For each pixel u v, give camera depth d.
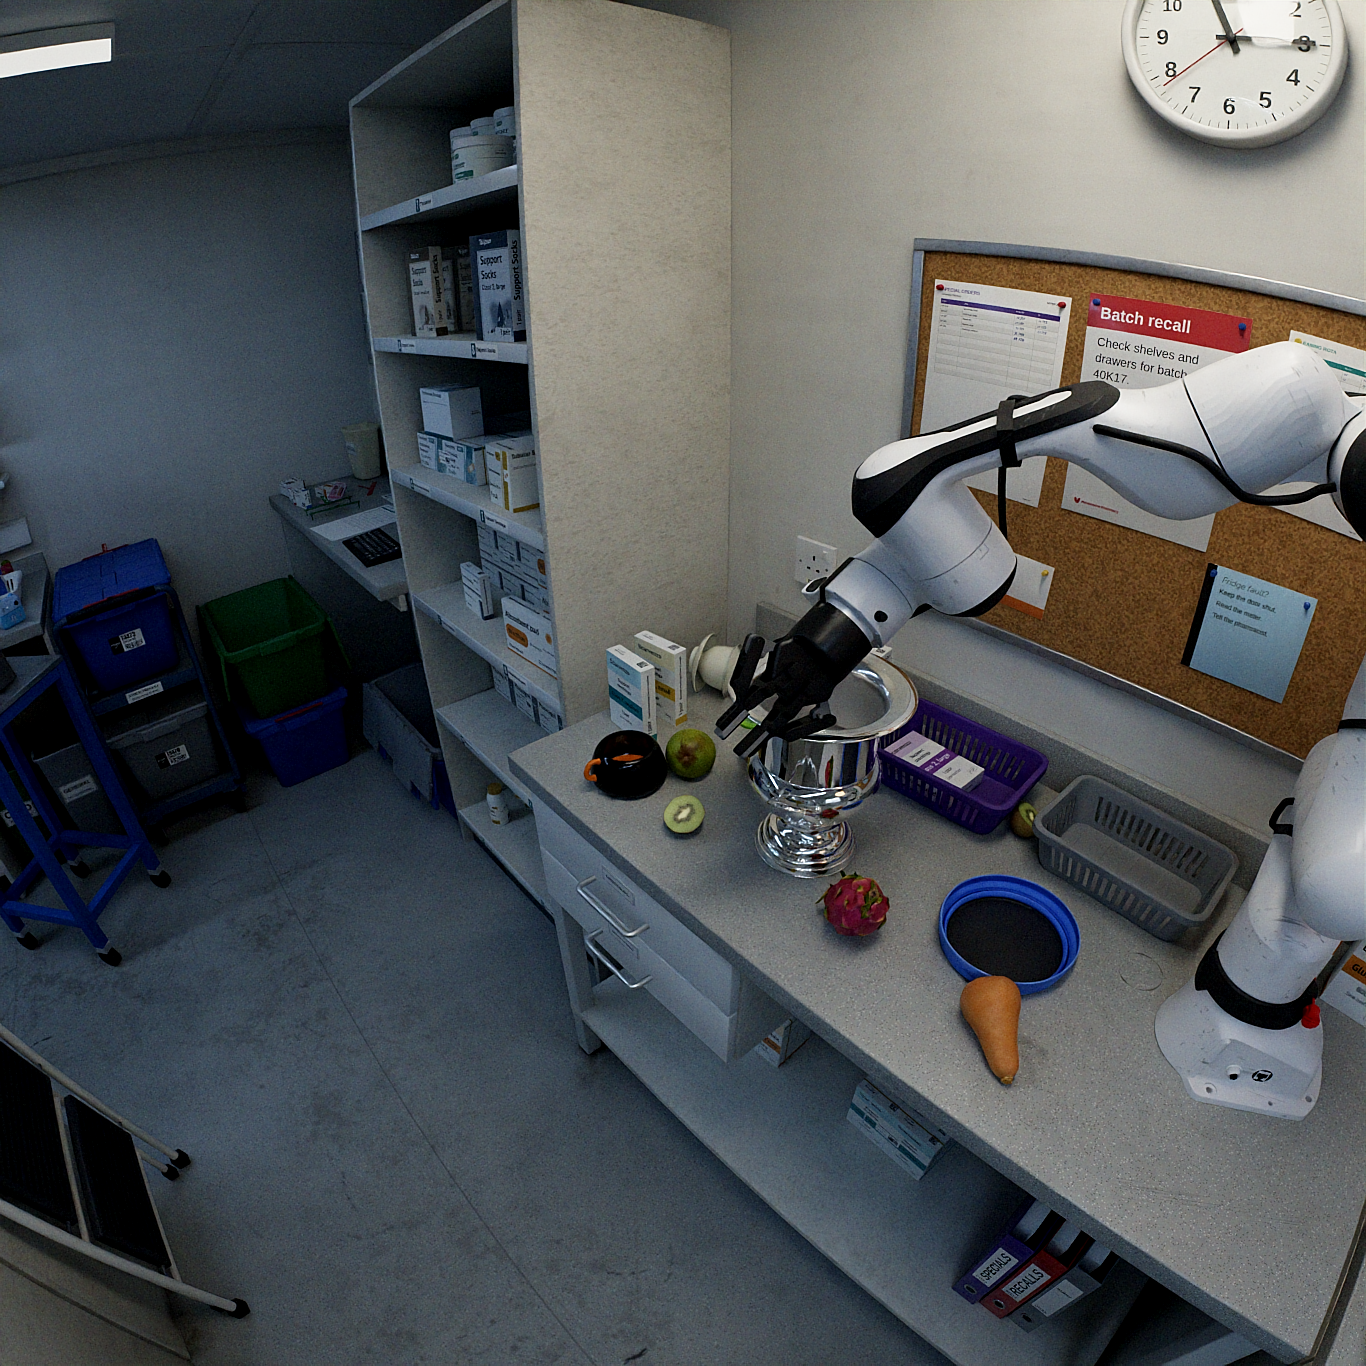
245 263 2.236
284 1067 1.593
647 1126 1.520
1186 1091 0.646
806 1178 1.229
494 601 1.831
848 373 1.150
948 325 0.972
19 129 1.246
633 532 1.345
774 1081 1.420
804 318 1.170
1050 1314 0.860
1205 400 0.456
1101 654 0.980
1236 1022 0.611
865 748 0.870
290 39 1.245
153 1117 1.414
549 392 1.116
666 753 1.142
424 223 1.492
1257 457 0.443
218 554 2.619
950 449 0.587
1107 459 0.515
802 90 0.977
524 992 1.844
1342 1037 0.658
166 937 1.916
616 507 1.296
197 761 2.275
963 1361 0.897
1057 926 0.860
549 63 0.865
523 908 2.101
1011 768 1.107
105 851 2.214
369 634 3.194
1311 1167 0.534
